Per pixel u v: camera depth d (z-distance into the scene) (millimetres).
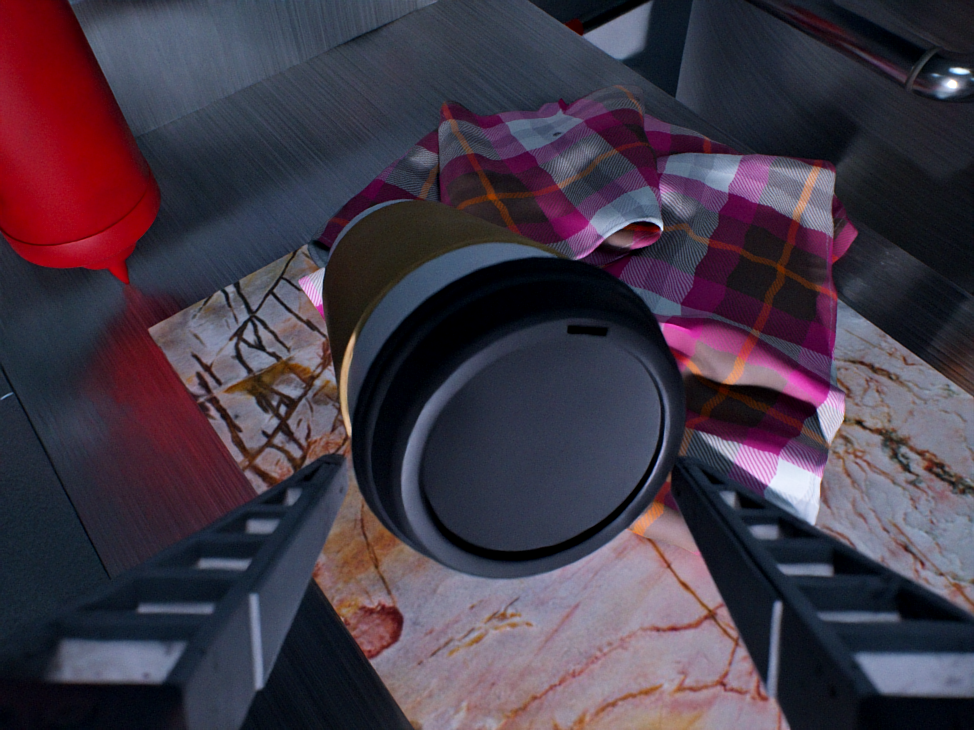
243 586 111
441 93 585
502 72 595
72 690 87
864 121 560
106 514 405
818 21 471
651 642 355
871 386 425
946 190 531
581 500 162
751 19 645
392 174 513
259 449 420
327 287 209
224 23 556
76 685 88
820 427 406
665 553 378
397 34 629
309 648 363
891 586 111
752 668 347
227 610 104
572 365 146
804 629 101
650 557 377
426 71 600
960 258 550
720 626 358
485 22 633
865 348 439
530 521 161
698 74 779
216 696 98
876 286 466
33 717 82
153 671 103
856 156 579
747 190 486
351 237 209
